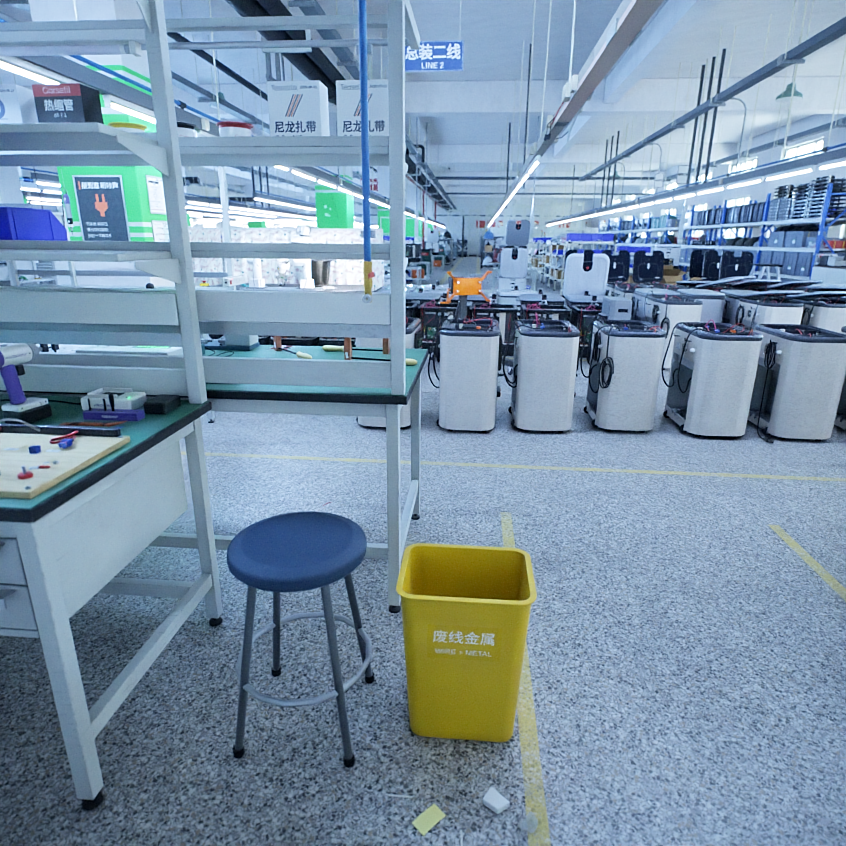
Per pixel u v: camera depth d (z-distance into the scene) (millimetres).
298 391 1796
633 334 3699
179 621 1683
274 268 6300
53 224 1906
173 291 1730
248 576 1285
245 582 1295
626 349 3733
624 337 3712
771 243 11545
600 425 3947
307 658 1799
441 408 3885
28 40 1799
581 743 1504
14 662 1770
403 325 1699
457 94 12138
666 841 1261
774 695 1670
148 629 1925
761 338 3619
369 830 1278
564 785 1388
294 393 1787
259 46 1923
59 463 1223
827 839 1268
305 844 1247
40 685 1681
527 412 3852
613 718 1584
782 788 1386
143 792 1360
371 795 1358
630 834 1275
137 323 1657
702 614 2030
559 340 3684
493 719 1475
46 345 2274
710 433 3800
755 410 4203
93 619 1972
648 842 1258
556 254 14615
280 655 1811
